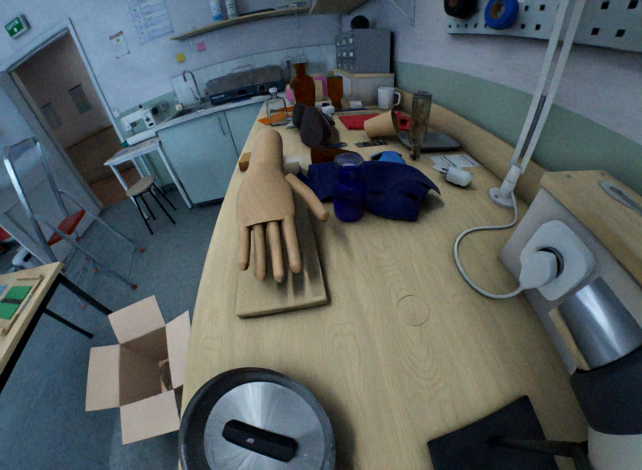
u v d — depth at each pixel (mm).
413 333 235
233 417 170
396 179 380
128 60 1212
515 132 381
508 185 360
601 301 56
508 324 219
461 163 507
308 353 230
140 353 817
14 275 495
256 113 1403
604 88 162
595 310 57
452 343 218
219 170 1669
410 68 737
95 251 1648
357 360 220
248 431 153
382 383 199
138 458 556
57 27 753
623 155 165
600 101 175
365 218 382
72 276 1413
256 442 145
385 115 561
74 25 813
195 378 207
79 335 997
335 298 279
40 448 441
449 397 176
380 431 164
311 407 178
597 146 204
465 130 533
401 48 743
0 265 1644
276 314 268
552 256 168
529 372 171
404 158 534
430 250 320
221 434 156
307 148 614
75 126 2349
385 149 577
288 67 1606
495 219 354
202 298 289
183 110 1586
